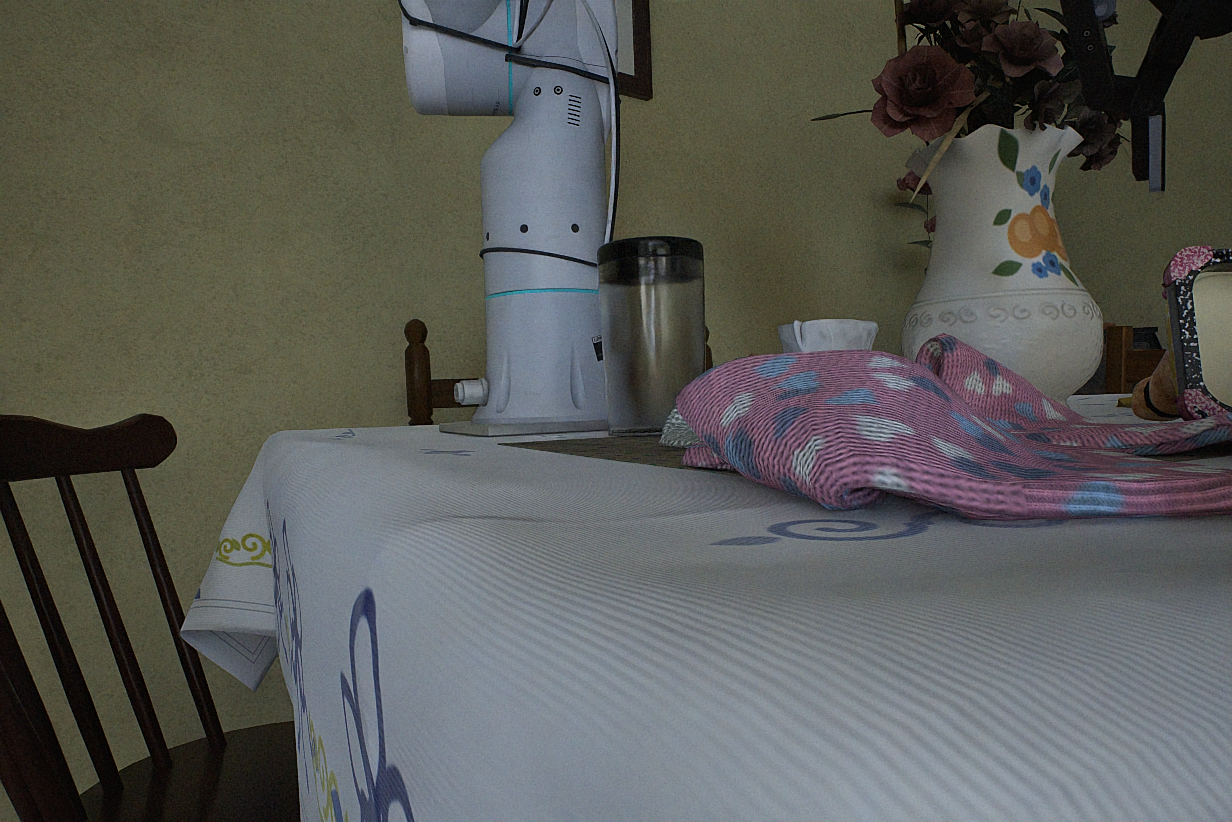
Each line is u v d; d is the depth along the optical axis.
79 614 1.248
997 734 0.054
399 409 1.563
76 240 1.251
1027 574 0.108
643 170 1.927
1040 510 0.161
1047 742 0.054
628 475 0.300
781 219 2.212
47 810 0.519
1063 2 0.350
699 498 0.225
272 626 0.787
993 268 0.613
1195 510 0.155
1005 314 0.594
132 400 1.295
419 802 0.122
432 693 0.112
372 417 1.531
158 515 1.316
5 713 0.508
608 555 0.129
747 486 0.250
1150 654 0.069
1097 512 0.158
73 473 0.769
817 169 2.304
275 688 1.421
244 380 1.397
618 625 0.080
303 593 0.272
